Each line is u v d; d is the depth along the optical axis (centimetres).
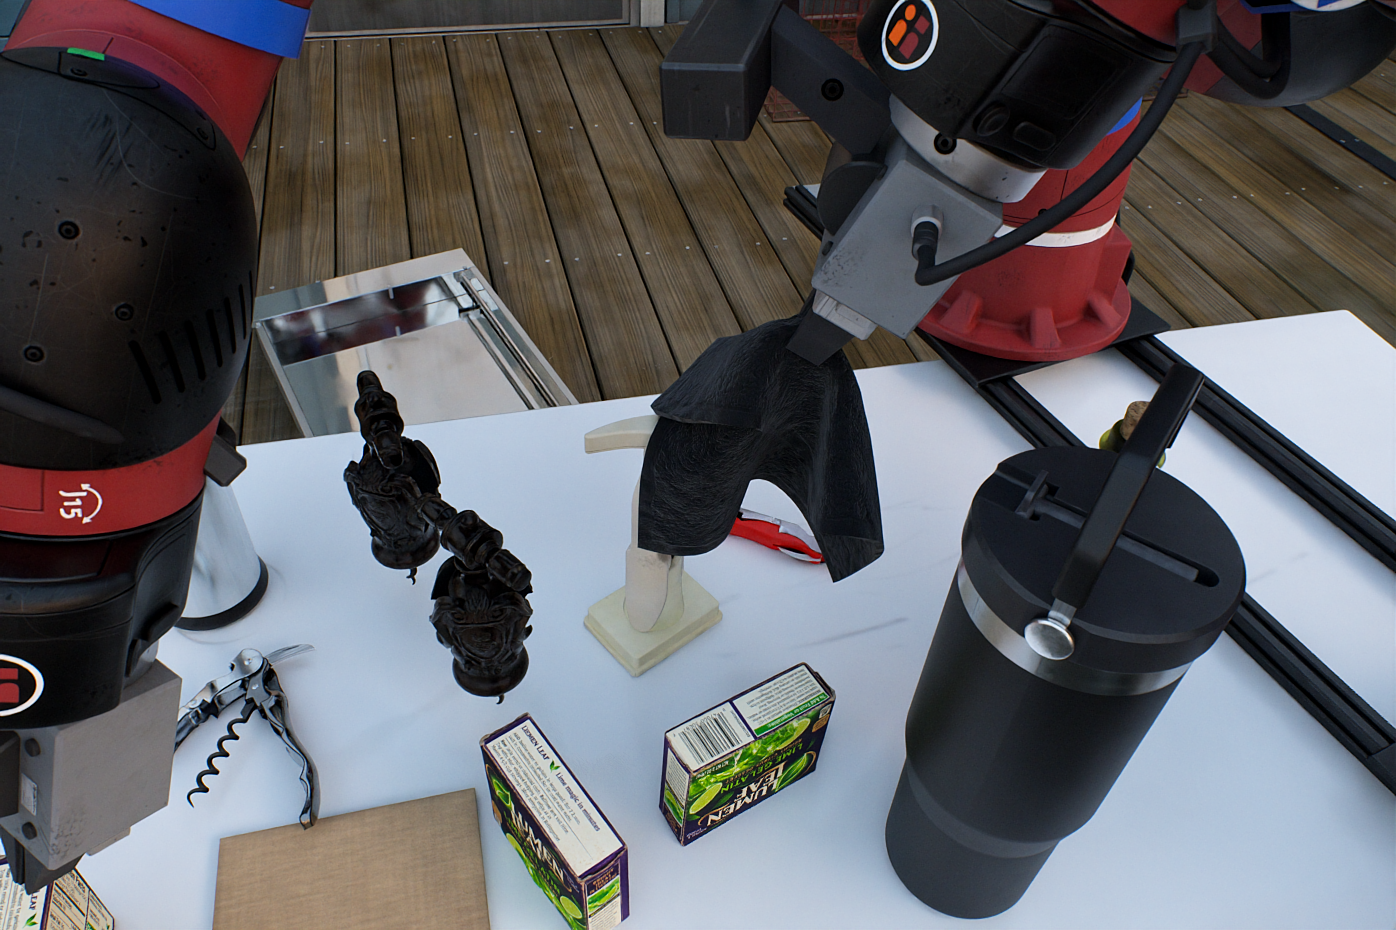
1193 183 240.4
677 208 220.0
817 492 48.5
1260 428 76.8
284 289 190.8
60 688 29.4
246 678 57.6
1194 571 35.0
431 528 61.1
